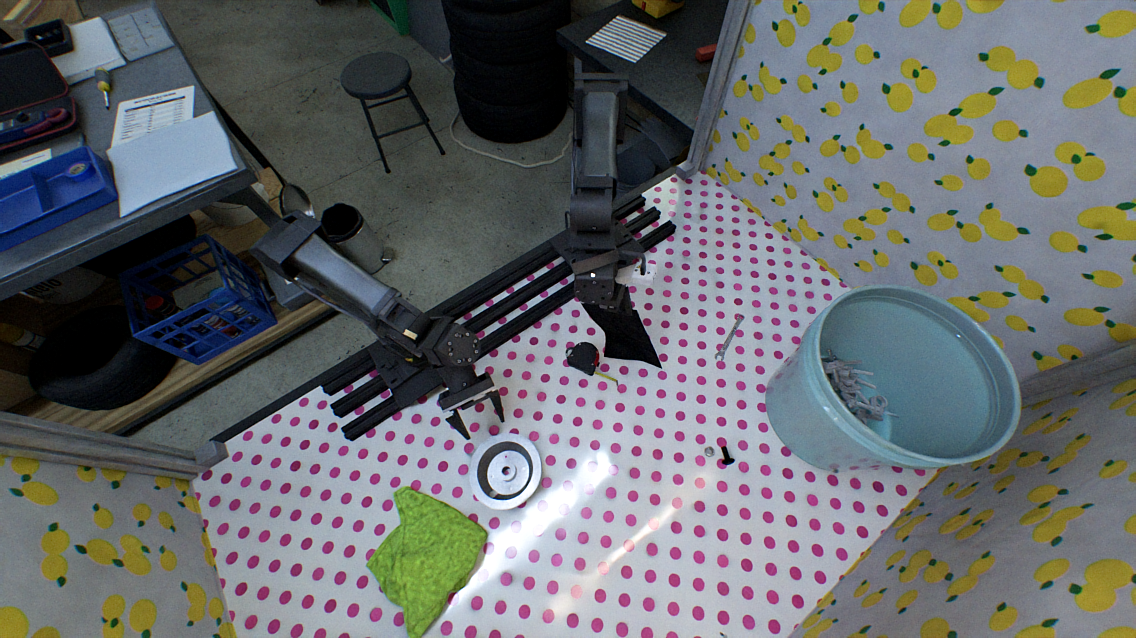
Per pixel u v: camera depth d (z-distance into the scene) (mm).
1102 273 656
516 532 817
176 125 1250
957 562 586
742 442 889
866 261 981
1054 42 568
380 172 2378
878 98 777
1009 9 585
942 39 660
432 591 722
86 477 679
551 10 1931
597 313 889
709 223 1166
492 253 2100
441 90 2715
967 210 759
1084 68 560
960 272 826
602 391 947
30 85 1290
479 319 1010
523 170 2366
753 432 898
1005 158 676
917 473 854
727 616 749
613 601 762
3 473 578
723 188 1226
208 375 1693
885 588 652
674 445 889
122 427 1614
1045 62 585
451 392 748
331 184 2342
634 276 681
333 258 664
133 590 639
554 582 778
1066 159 620
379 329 794
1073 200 638
